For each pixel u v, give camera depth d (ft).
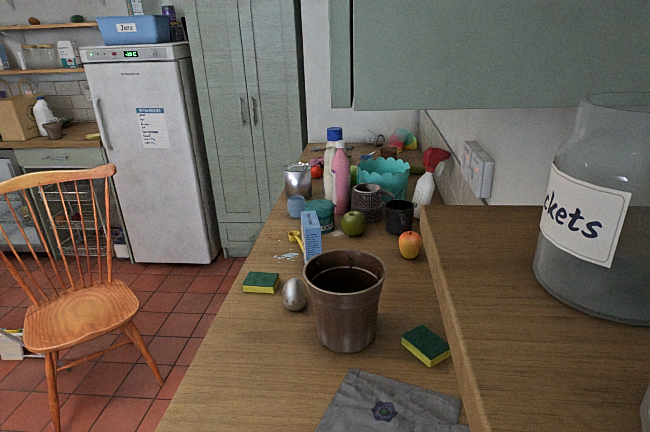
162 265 9.491
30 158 8.733
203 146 8.760
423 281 3.359
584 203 0.672
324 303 2.471
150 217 8.847
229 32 7.521
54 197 9.305
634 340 0.667
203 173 8.772
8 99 8.795
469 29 1.052
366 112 7.294
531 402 0.566
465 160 3.439
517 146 2.511
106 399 6.044
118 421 5.691
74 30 9.391
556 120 1.991
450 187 4.401
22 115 8.546
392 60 1.101
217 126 8.312
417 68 1.103
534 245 0.959
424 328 2.727
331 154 4.766
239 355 2.670
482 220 1.090
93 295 6.044
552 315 0.731
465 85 1.109
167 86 7.629
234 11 7.365
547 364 0.627
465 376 0.638
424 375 2.461
